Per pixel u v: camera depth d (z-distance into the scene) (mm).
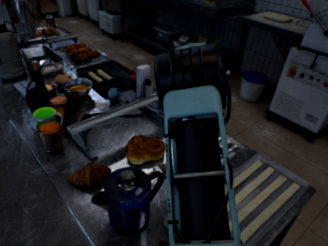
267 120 2734
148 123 1164
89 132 1093
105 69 1575
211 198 320
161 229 754
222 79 362
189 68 369
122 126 1137
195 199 321
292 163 2230
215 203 319
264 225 777
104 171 875
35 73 1025
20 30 1901
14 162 936
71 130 905
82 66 1556
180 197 342
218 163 346
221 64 363
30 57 1654
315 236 1692
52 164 938
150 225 763
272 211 813
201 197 320
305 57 2229
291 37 2291
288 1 2856
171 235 306
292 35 2279
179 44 3587
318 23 2046
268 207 825
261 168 967
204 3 2925
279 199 852
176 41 3567
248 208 818
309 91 2305
